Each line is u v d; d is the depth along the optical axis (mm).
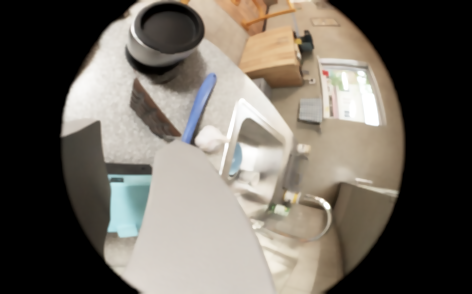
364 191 309
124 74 121
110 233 106
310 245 369
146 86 159
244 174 664
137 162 168
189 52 140
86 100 77
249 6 1555
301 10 1344
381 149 573
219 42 1263
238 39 1514
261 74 1379
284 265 261
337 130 983
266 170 753
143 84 154
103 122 112
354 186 466
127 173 117
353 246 185
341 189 763
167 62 134
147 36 80
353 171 794
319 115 1056
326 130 1069
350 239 243
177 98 211
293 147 933
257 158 806
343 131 934
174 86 200
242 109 362
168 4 73
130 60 117
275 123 573
